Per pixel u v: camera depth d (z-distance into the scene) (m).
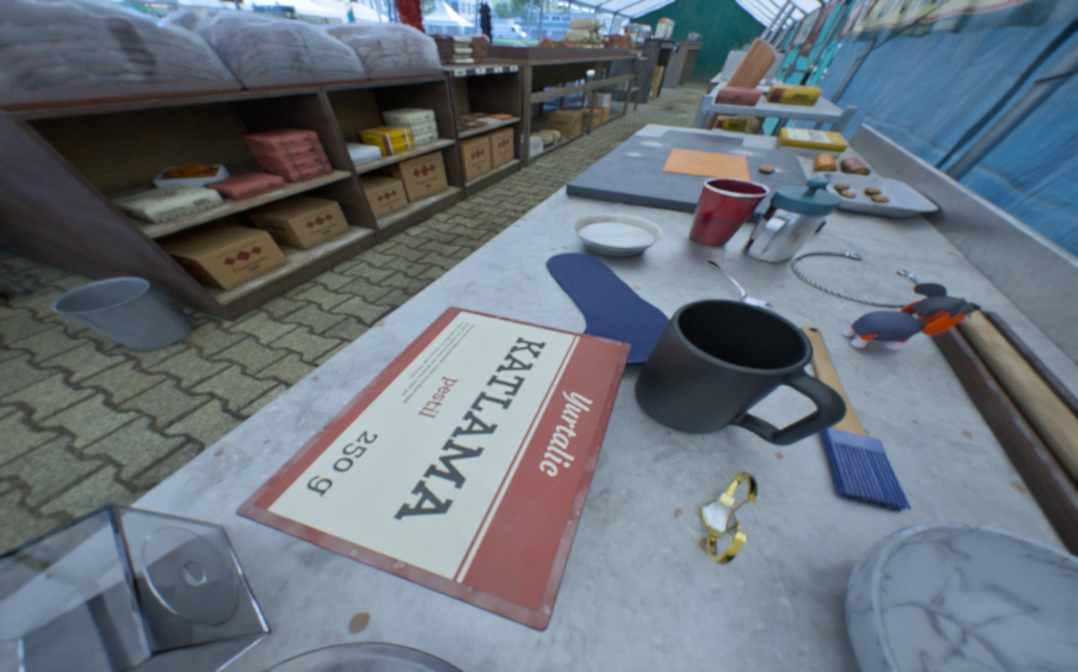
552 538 0.168
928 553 0.179
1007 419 0.266
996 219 0.490
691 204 0.594
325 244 1.793
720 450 0.251
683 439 0.257
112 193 1.356
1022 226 0.454
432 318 0.355
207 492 0.215
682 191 0.635
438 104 2.122
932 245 0.544
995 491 0.236
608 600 0.181
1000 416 0.271
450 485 0.185
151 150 1.413
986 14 1.030
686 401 0.228
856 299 0.408
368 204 1.847
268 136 1.411
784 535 0.209
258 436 0.246
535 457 0.200
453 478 0.188
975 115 1.042
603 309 0.375
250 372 1.248
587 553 0.197
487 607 0.147
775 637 0.172
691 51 10.674
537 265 0.447
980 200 0.533
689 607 0.180
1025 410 0.272
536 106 5.524
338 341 1.390
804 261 0.485
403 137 1.952
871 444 0.249
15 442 1.009
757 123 2.917
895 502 0.218
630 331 0.348
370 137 1.849
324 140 1.580
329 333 1.424
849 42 2.352
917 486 0.236
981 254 0.490
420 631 0.169
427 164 2.248
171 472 0.960
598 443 0.209
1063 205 0.698
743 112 1.313
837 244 0.533
